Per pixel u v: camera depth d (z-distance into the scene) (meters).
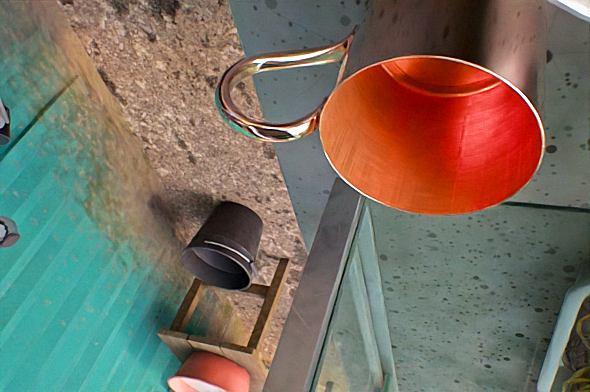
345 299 0.490
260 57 0.234
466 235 0.365
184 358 2.192
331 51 0.237
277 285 2.144
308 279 0.308
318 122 0.213
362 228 0.386
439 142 0.260
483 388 0.540
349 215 0.334
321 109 0.209
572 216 0.320
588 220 0.319
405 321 0.486
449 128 0.265
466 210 0.225
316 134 0.335
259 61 0.233
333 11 0.264
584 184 0.299
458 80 0.271
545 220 0.330
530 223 0.336
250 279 1.923
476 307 0.430
